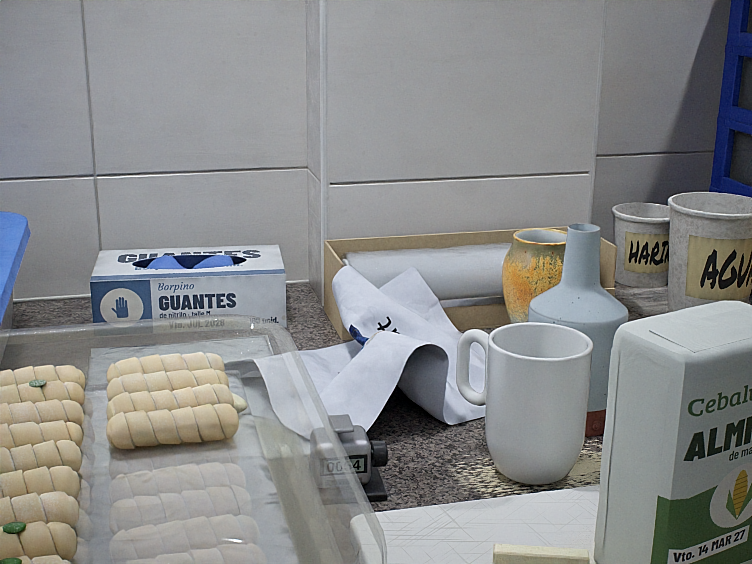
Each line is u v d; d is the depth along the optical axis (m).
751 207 1.241
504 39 1.211
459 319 1.177
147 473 0.591
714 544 0.659
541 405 0.801
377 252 1.234
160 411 0.613
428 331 1.053
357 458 0.811
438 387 0.936
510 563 0.702
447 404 0.965
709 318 0.663
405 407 0.983
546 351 0.870
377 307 1.057
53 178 1.231
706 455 0.630
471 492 0.831
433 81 1.205
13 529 0.486
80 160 1.231
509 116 1.242
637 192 1.428
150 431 0.605
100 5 1.184
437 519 0.763
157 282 1.146
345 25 1.160
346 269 1.095
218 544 0.539
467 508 0.778
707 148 1.434
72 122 1.215
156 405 0.634
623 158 1.407
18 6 1.163
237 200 1.293
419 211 1.250
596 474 0.861
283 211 1.312
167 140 1.249
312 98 1.234
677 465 0.627
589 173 1.291
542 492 0.802
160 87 1.228
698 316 0.671
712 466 0.636
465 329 1.183
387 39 1.177
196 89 1.239
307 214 1.321
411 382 0.949
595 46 1.242
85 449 0.634
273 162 1.289
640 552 0.663
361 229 1.239
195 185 1.274
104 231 1.264
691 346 0.620
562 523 0.759
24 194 1.227
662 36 1.367
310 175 1.281
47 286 1.267
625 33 1.353
